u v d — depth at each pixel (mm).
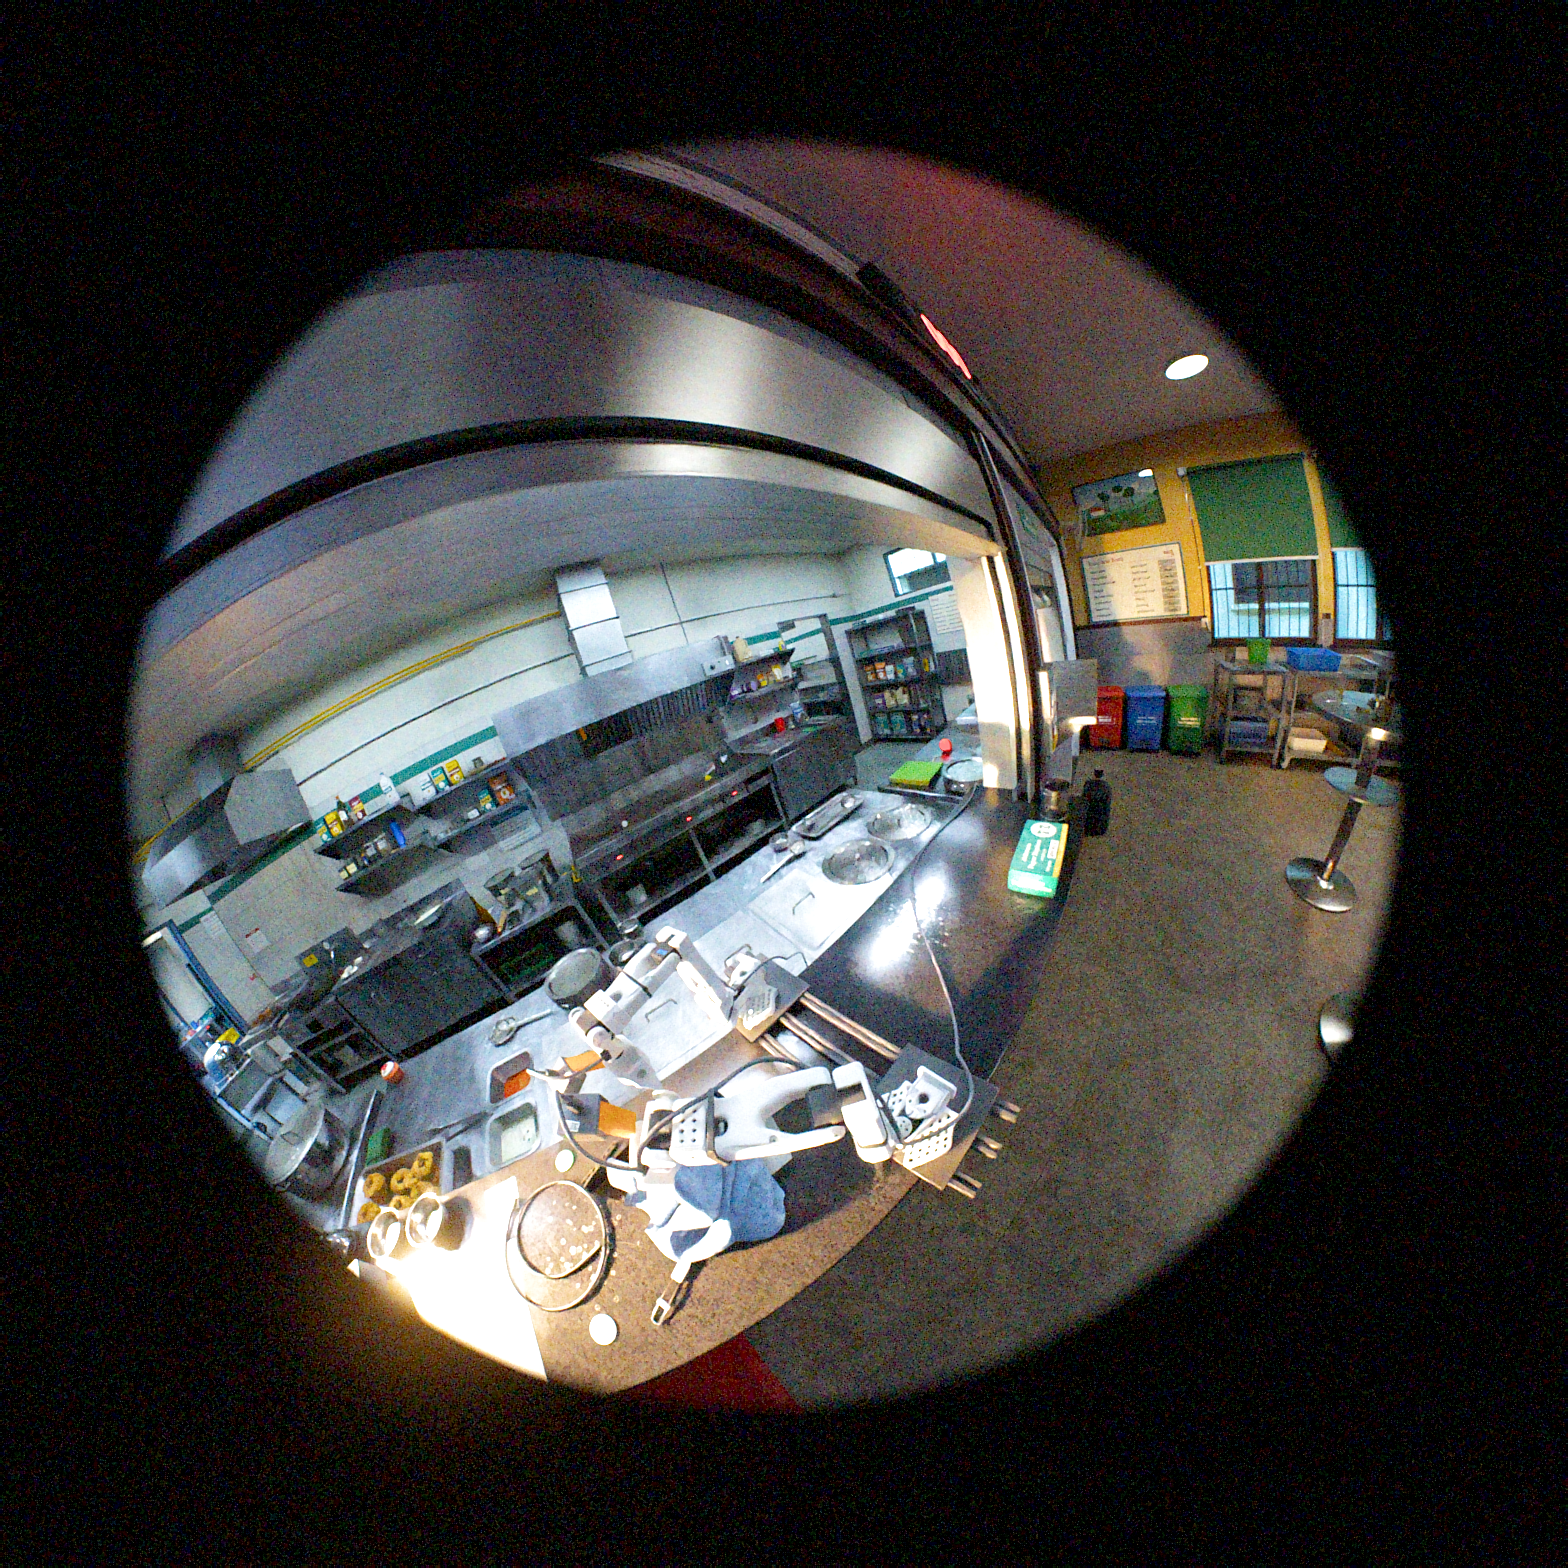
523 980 1857
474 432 107
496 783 2171
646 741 2988
